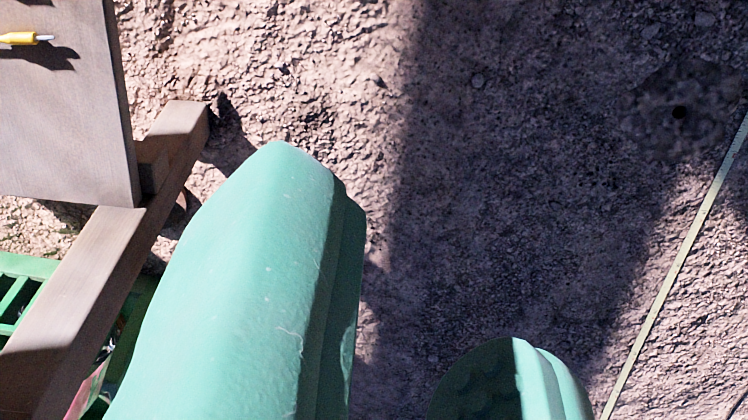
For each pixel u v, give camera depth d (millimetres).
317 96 894
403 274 1070
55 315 580
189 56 872
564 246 1017
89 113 641
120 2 835
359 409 1276
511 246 1023
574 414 68
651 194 953
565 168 936
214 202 61
